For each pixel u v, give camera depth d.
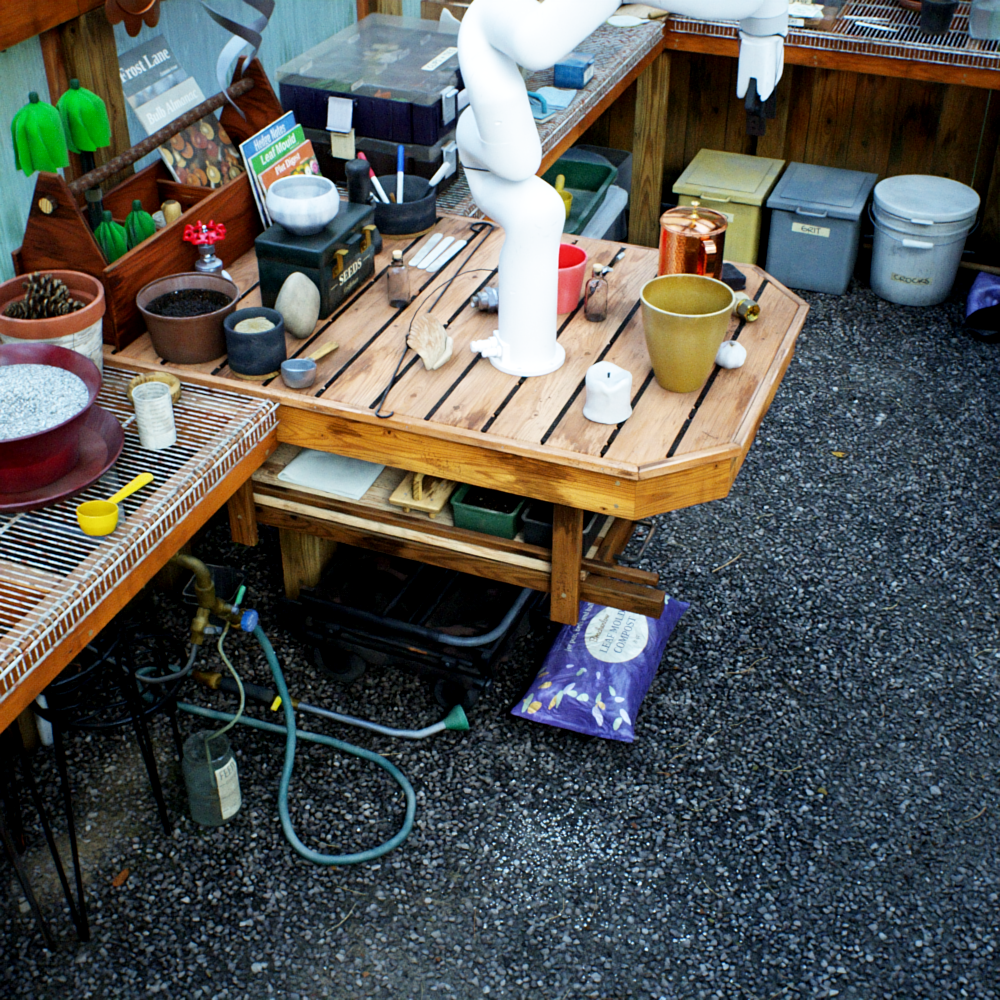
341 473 2.573
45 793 2.708
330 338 2.485
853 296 4.410
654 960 2.407
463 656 2.782
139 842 2.608
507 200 2.248
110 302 2.387
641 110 4.293
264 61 3.199
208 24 2.962
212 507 2.222
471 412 2.288
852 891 2.536
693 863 2.583
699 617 3.141
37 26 2.373
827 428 3.788
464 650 2.795
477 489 2.474
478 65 2.101
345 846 2.607
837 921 2.481
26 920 2.462
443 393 2.337
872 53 3.928
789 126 4.661
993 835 2.643
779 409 3.863
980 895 2.530
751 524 3.433
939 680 2.987
